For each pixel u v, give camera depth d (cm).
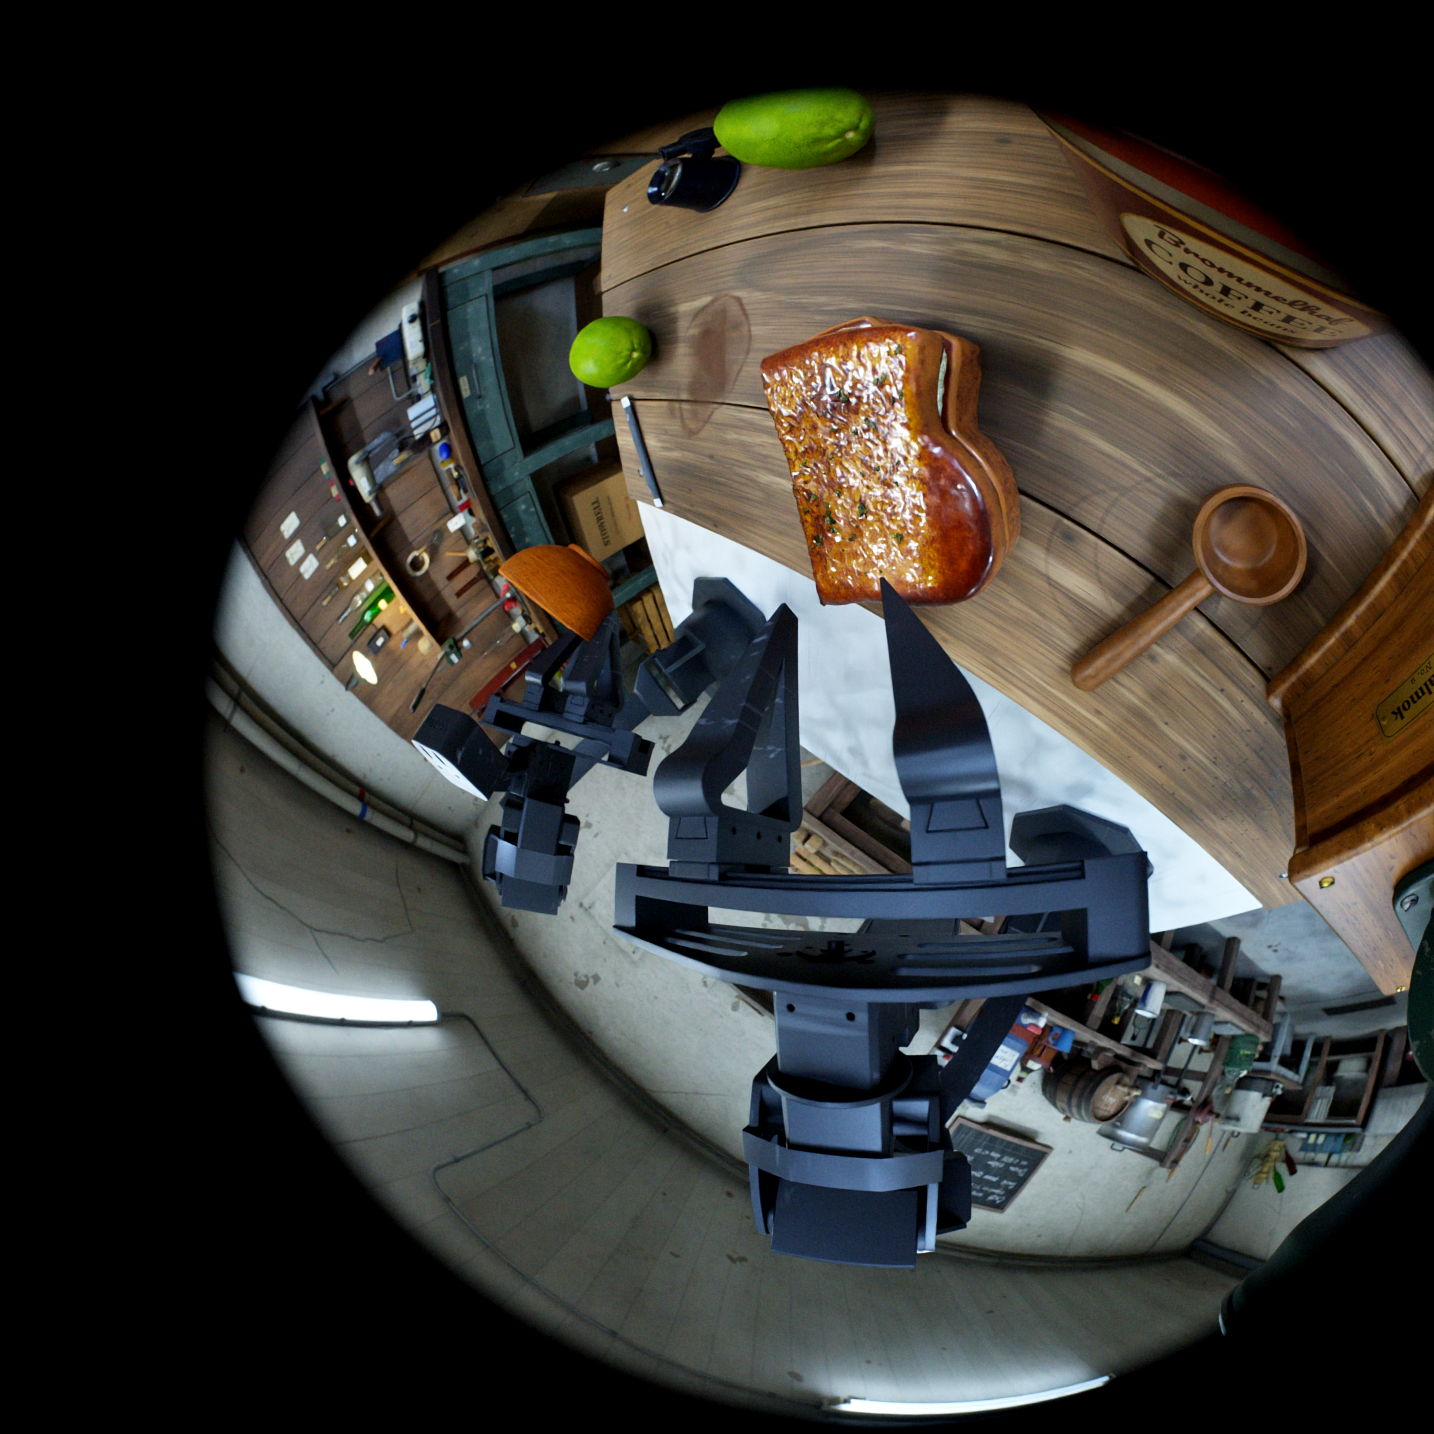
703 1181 84.1
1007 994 5.8
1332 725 6.8
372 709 66.7
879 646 42.1
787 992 6.4
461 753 10.9
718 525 24.6
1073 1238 81.5
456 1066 43.5
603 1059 118.3
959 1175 9.7
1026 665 19.3
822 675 53.2
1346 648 6.5
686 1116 114.3
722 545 43.9
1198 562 8.8
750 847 10.5
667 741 206.3
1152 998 111.6
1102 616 14.6
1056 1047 122.4
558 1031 114.7
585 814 176.3
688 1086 123.2
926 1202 6.1
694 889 9.1
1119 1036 151.9
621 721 48.3
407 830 93.5
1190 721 14.9
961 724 7.4
